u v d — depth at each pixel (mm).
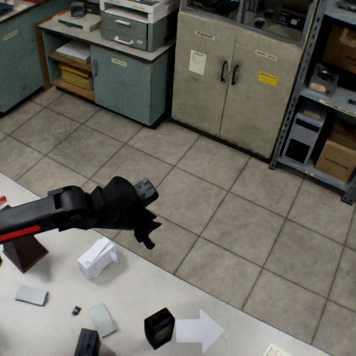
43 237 1165
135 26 2168
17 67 2562
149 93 2397
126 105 2588
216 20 2009
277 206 2275
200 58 2215
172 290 1069
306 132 2178
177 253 2014
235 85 2210
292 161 2386
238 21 1948
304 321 1762
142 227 813
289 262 2002
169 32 2334
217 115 2437
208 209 2233
